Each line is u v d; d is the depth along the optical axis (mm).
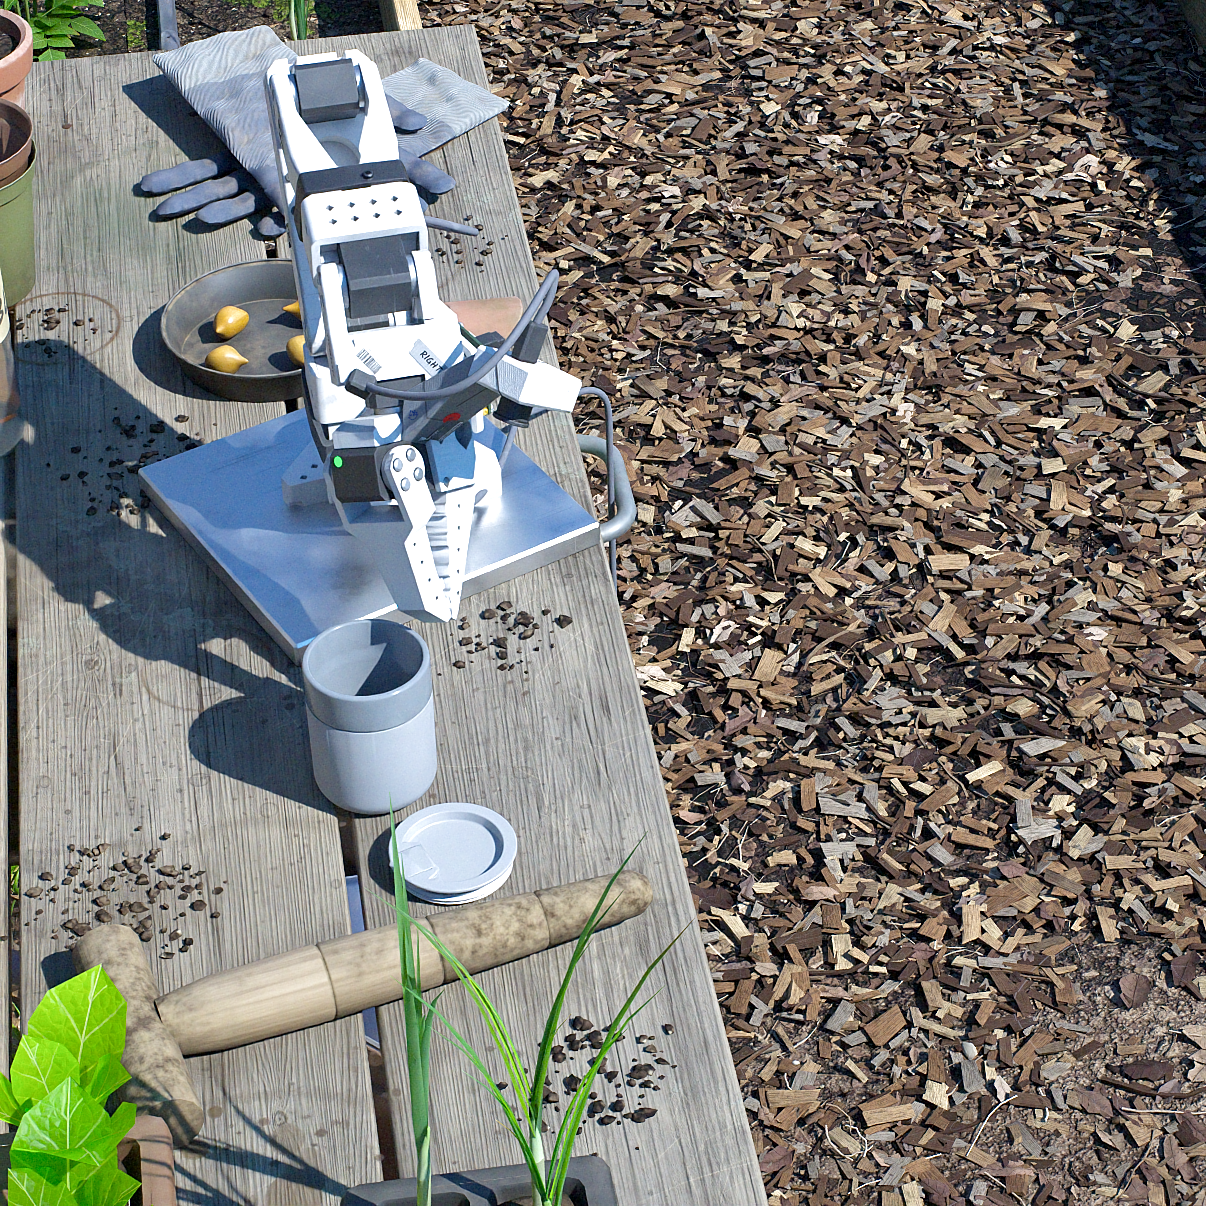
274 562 1586
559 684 1529
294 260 1517
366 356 1400
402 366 1404
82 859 1440
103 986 1206
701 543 2835
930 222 3243
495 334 1613
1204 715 2630
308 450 1635
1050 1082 2319
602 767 1481
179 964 1386
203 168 1900
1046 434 2945
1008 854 2519
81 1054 1204
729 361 3051
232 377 1702
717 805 2570
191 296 1774
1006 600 2753
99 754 1497
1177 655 2687
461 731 1503
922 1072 2322
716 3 3628
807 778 2593
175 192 1897
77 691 1533
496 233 1852
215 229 1863
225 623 1572
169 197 1870
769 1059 2348
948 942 2440
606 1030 1348
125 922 1407
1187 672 2676
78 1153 1144
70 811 1466
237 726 1510
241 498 1629
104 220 1873
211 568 1603
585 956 1383
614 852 1435
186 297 1771
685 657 2719
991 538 2820
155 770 1487
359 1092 1324
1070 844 2514
